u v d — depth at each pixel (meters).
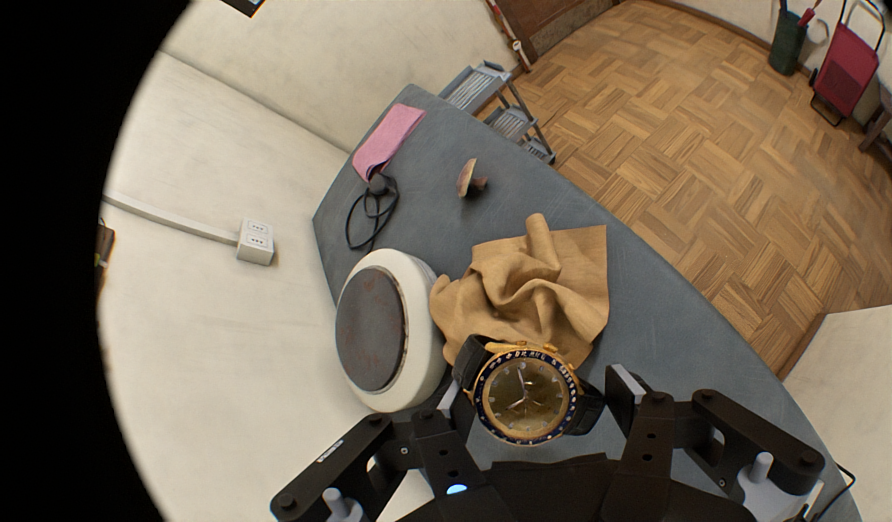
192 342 0.133
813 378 0.571
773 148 0.939
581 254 0.280
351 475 0.050
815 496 0.122
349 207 0.482
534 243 0.265
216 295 0.205
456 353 0.245
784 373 0.766
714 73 1.096
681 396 0.231
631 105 1.253
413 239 0.385
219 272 0.227
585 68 1.401
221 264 0.236
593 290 0.272
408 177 0.419
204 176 0.241
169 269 0.122
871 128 0.511
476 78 0.848
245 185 0.372
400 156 0.442
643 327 0.257
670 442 0.054
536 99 1.478
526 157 0.339
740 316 0.931
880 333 0.321
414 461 0.076
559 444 0.264
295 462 0.182
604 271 0.264
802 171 0.865
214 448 0.094
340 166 0.982
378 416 0.077
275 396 0.220
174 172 0.145
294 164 0.639
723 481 0.056
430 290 0.297
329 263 0.478
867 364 0.330
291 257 0.415
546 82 1.481
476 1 0.972
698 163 1.087
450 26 1.027
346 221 0.466
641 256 0.269
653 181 1.155
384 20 0.780
